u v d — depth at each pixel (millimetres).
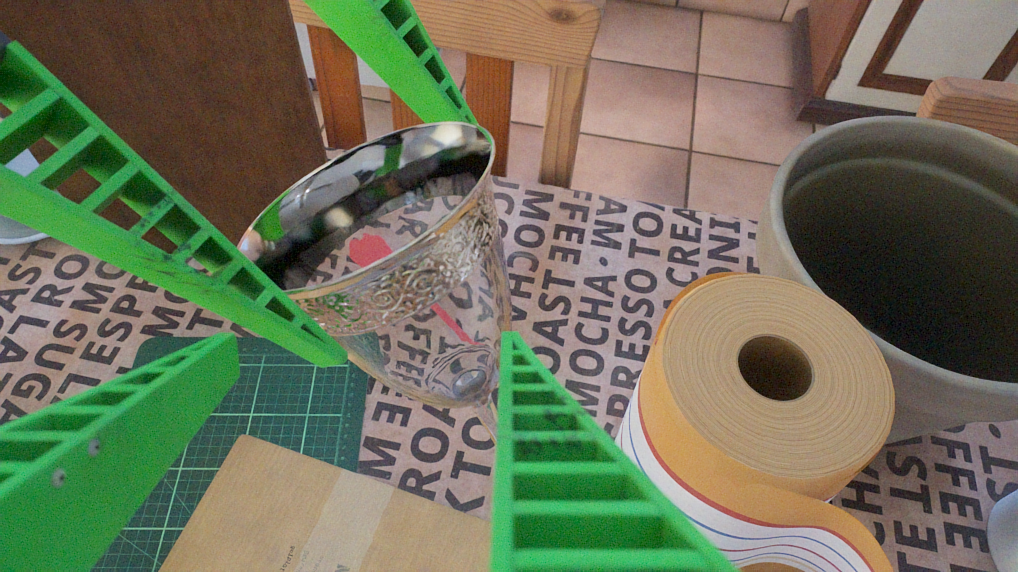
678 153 1937
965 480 611
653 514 91
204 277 179
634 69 2145
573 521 91
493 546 83
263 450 609
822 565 480
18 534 100
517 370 147
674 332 418
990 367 570
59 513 109
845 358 409
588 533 92
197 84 577
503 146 866
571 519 91
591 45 727
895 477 611
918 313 648
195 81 574
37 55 532
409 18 241
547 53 746
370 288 198
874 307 677
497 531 86
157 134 610
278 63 574
